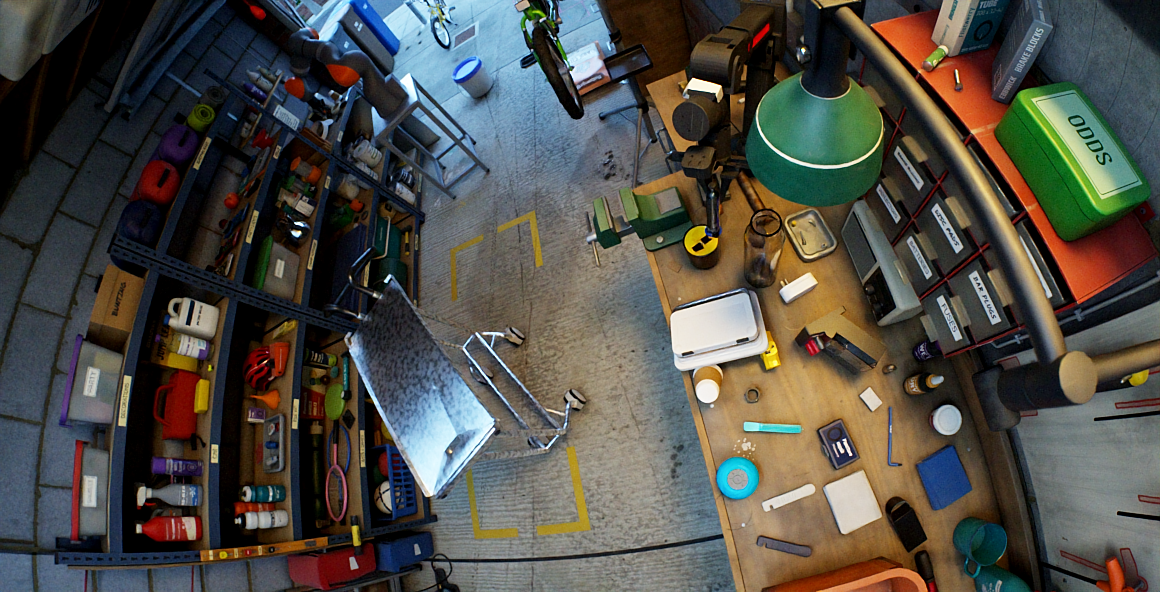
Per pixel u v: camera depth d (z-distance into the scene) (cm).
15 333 52.3
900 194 47.5
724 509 71.1
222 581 96.5
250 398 151.4
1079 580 23.5
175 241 130.4
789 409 73.0
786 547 63.2
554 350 199.8
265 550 99.0
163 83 125.6
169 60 116.9
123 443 68.7
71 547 50.4
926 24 33.7
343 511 149.6
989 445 51.2
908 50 33.8
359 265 127.5
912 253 51.7
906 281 58.8
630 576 147.7
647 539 151.2
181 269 104.9
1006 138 25.5
